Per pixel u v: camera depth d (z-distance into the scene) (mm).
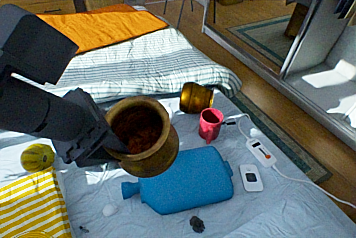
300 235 514
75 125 286
